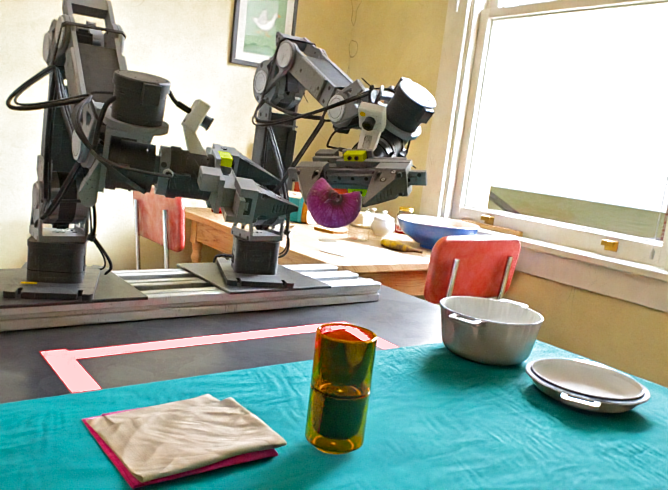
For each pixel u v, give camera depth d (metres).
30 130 2.296
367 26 2.926
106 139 0.701
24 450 0.620
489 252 1.888
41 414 0.697
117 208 2.536
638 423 0.857
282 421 0.745
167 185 0.739
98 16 0.909
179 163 0.736
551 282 2.170
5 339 0.910
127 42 2.429
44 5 2.241
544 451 0.742
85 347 0.913
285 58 1.113
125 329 1.010
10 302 0.930
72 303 0.972
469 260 1.840
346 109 0.989
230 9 2.640
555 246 2.134
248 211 0.712
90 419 0.692
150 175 0.729
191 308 1.115
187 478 0.602
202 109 0.742
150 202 2.250
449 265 1.790
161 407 0.735
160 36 2.496
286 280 1.223
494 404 0.867
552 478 0.680
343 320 1.198
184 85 2.592
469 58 2.467
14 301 0.937
